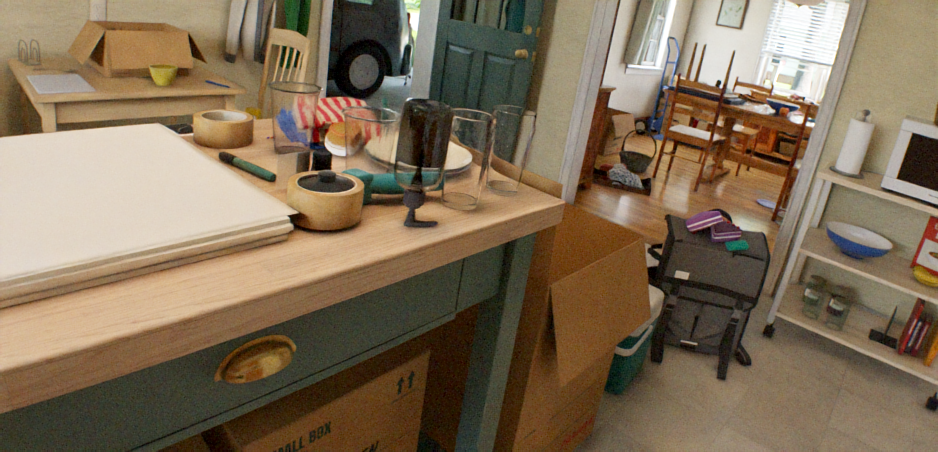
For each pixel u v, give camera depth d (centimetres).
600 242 155.7
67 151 72.7
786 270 231.5
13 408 37.6
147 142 82.2
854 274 255.9
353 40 548.0
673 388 194.9
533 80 363.3
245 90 211.8
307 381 69.6
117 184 65.8
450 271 86.1
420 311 83.4
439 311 87.2
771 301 276.7
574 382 140.5
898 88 234.4
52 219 54.2
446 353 134.9
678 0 669.4
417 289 81.2
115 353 43.8
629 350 174.2
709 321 214.4
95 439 48.8
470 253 80.2
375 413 102.4
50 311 44.3
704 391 195.8
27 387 38.3
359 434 100.4
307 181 71.5
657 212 384.6
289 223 66.2
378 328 77.2
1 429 40.9
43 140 74.8
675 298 211.9
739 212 418.1
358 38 551.8
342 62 550.3
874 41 238.0
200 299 51.3
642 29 596.3
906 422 191.0
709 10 698.8
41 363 38.9
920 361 210.1
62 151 72.3
